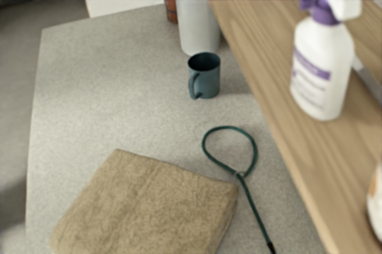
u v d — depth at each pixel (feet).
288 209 2.653
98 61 3.703
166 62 3.673
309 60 1.424
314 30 1.360
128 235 2.260
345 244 1.226
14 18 10.049
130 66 3.642
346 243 1.229
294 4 2.153
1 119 7.462
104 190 2.462
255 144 2.988
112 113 3.240
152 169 2.578
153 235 2.269
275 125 1.558
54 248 2.258
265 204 2.679
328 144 1.493
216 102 3.318
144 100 3.338
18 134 7.189
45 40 3.974
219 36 3.735
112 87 3.452
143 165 2.588
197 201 2.418
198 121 3.177
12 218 5.990
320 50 1.357
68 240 2.238
